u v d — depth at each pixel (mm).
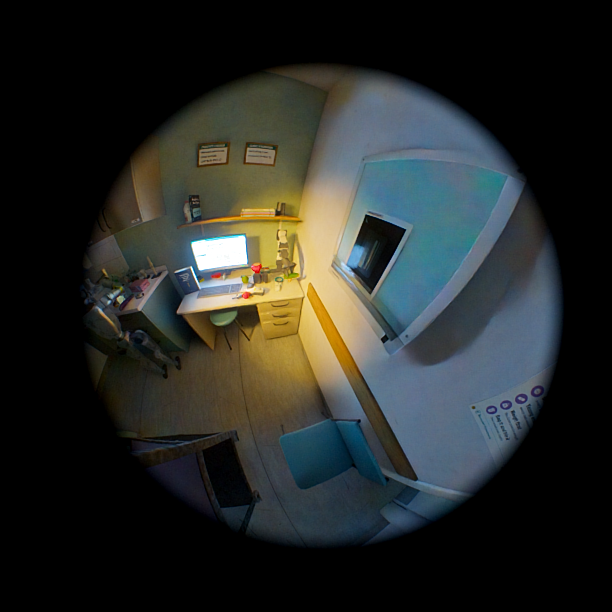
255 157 475
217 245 769
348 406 642
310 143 514
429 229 161
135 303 332
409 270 228
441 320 211
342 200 454
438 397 194
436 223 144
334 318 690
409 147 126
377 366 423
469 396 120
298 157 596
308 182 736
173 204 391
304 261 1020
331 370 811
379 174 207
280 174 673
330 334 716
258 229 982
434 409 195
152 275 565
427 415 209
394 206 213
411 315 238
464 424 104
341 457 445
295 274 923
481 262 90
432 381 221
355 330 533
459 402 138
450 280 147
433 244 164
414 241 200
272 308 1074
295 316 1293
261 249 1149
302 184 809
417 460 174
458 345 169
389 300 293
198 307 697
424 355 252
